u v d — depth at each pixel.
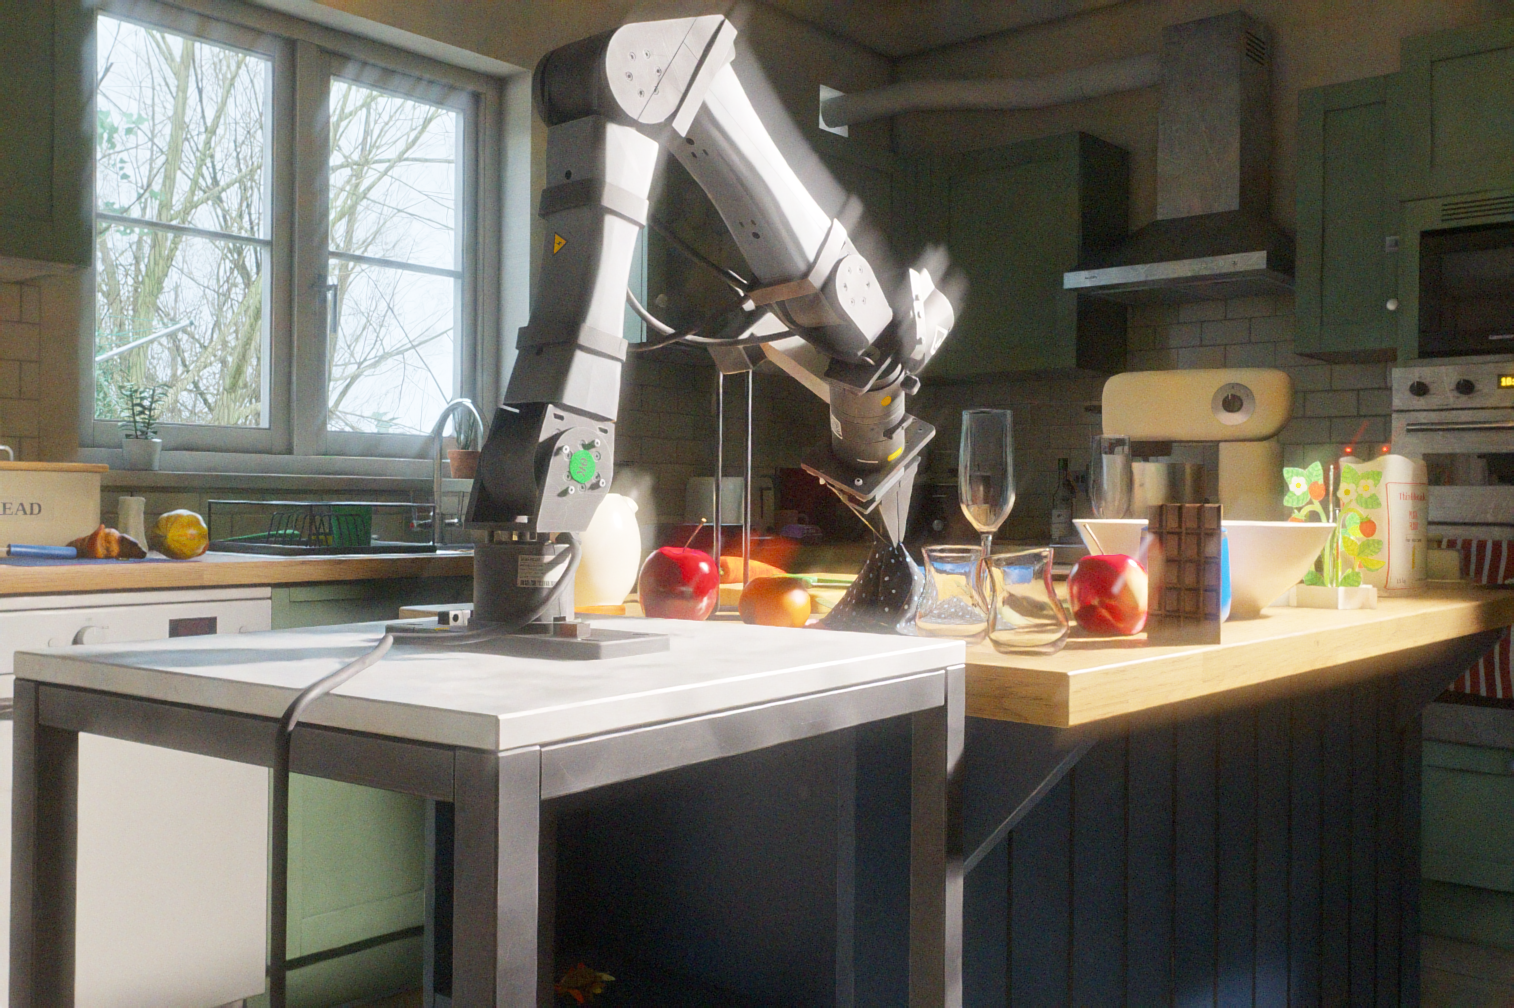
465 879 0.615
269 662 0.791
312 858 2.701
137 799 2.422
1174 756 1.587
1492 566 3.184
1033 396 4.725
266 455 3.388
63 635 2.321
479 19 3.697
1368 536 1.653
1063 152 4.294
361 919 2.776
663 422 4.224
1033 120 4.739
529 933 0.621
